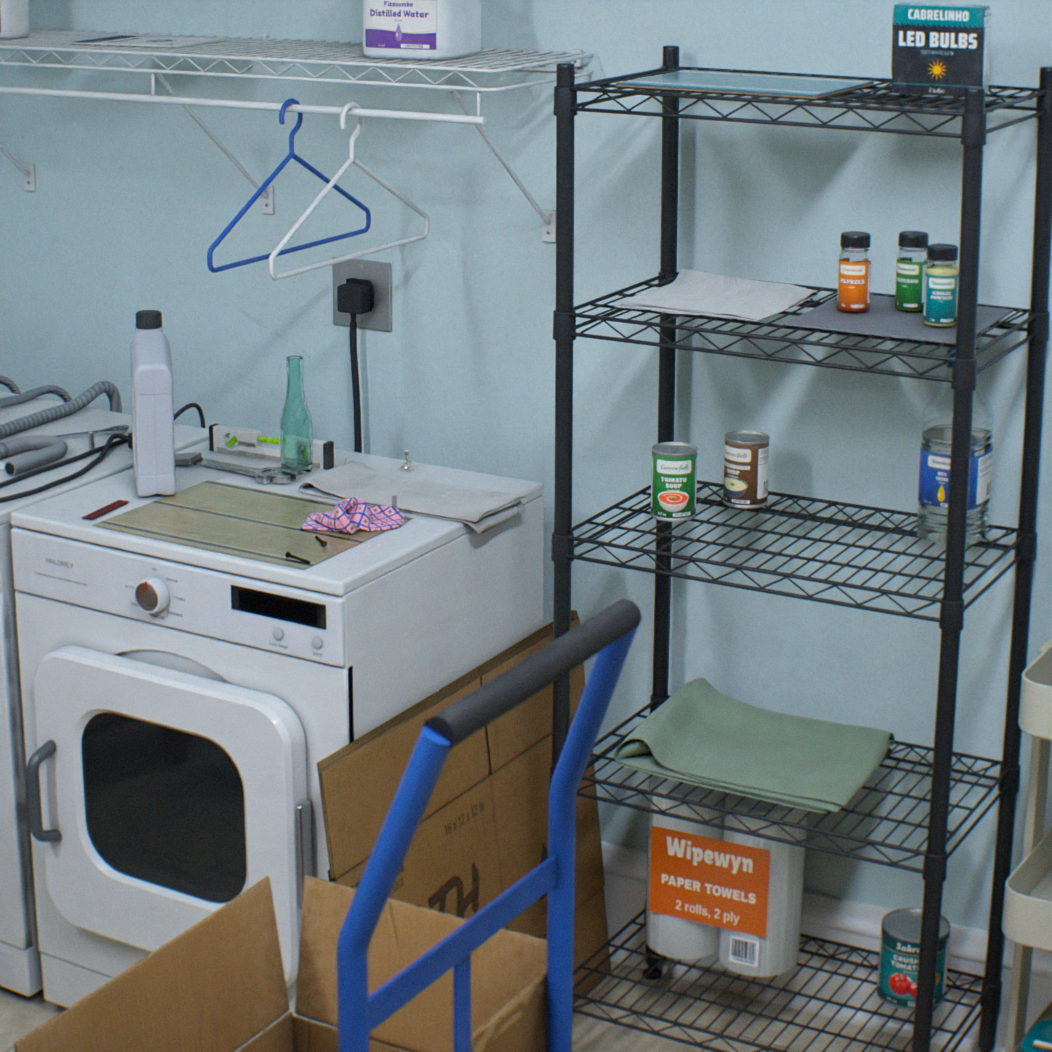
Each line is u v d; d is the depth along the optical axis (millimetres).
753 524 3317
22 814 3325
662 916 3274
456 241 3518
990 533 3112
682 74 3041
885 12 3070
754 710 3235
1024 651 3061
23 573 3204
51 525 3159
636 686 3475
